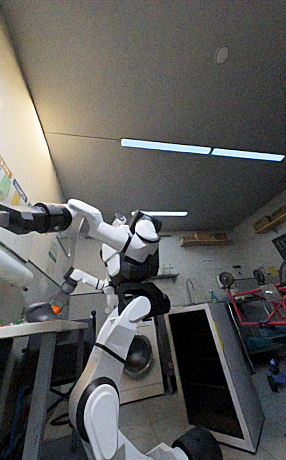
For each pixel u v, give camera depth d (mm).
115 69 1301
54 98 1415
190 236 3610
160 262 3358
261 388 1709
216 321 1351
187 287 3094
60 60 1222
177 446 627
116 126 1675
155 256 916
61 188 2282
